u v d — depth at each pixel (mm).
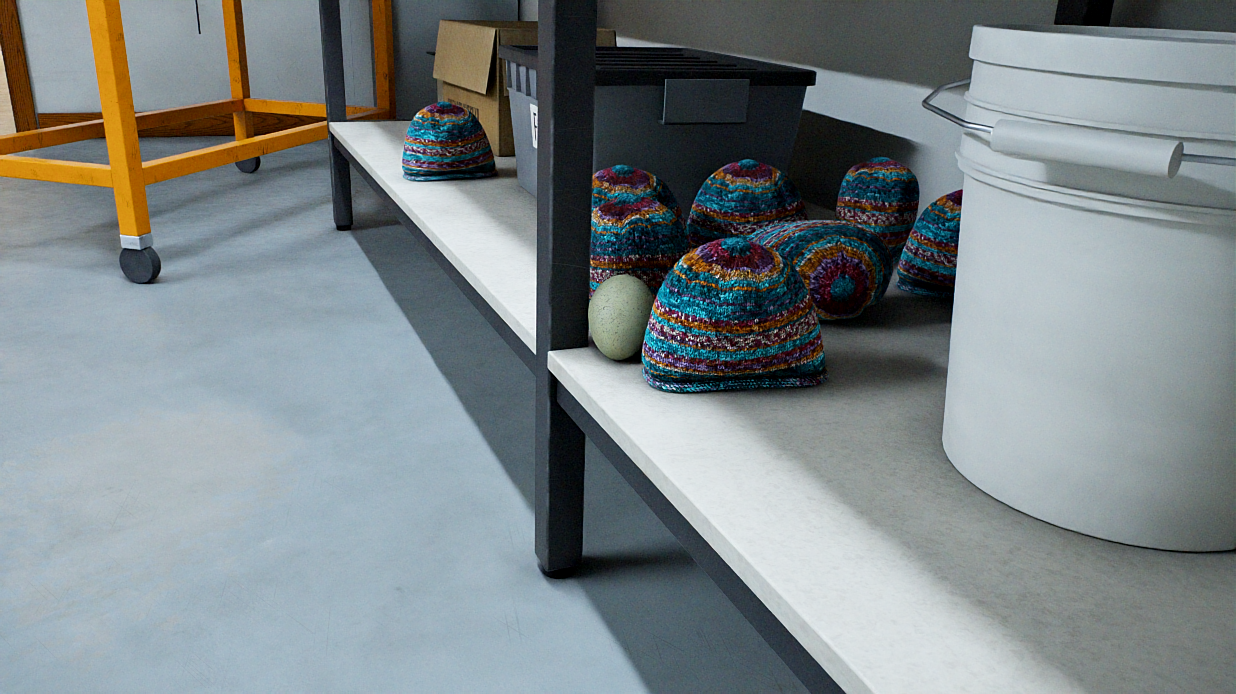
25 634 837
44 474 1098
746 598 576
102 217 2210
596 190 1034
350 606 890
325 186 2616
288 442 1194
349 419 1262
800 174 1572
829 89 1476
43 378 1349
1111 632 501
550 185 799
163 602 886
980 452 632
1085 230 531
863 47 1391
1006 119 520
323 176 2742
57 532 987
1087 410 562
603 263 888
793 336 764
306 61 3369
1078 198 525
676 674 819
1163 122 489
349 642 842
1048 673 468
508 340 993
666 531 1032
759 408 750
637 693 795
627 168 1049
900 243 1153
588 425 799
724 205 1103
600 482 1128
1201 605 526
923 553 565
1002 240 581
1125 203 509
